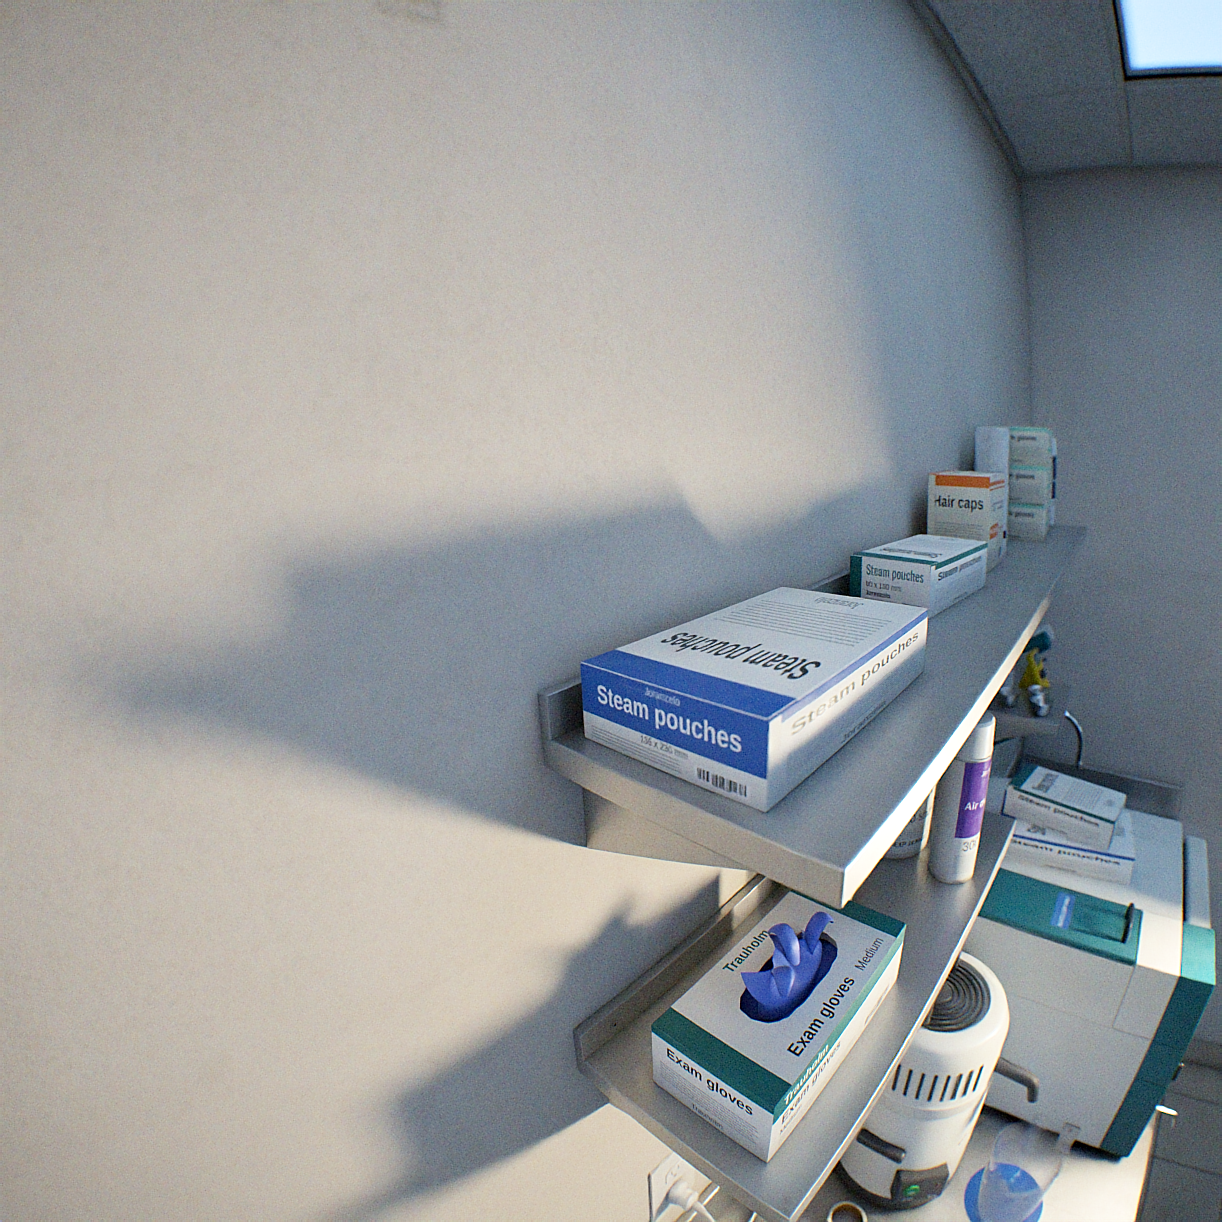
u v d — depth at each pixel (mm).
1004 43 929
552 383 409
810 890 287
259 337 272
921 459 940
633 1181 597
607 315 437
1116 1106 669
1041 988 772
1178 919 703
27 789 206
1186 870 816
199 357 252
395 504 340
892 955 510
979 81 1096
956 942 573
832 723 372
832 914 554
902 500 888
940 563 650
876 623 460
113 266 213
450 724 381
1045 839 905
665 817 355
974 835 649
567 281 407
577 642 451
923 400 930
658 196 459
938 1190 682
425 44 303
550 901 458
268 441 283
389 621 345
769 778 321
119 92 192
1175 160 1170
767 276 578
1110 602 1636
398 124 303
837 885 275
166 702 257
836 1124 404
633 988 535
